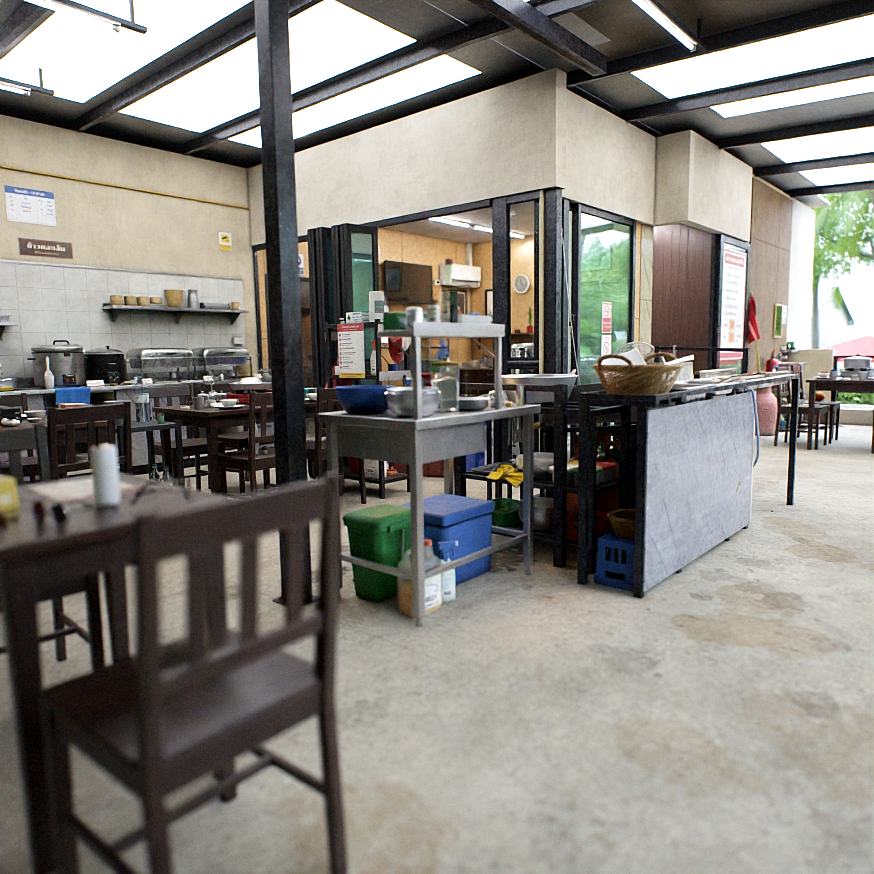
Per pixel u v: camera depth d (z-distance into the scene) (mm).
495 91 5416
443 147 5815
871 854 1494
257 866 1489
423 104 6043
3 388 5429
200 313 7354
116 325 6688
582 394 3122
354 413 2985
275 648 1290
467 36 4602
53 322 6255
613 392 3124
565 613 2883
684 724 2021
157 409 4787
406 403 2715
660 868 1464
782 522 4303
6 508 1587
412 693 2230
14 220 5965
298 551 1299
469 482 5775
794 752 1873
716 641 2585
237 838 1576
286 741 1967
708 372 4464
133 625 2832
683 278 8648
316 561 3659
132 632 2760
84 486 1933
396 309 9627
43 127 6090
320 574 1372
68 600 3135
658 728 2002
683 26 4182
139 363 6491
